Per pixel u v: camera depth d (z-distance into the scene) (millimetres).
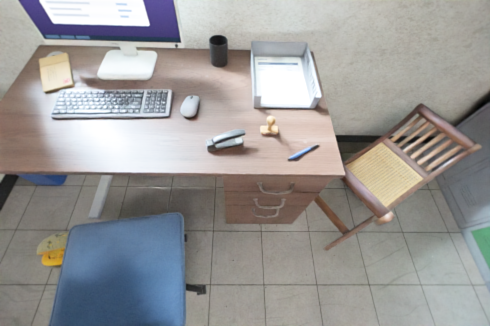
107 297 784
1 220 1368
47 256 1194
